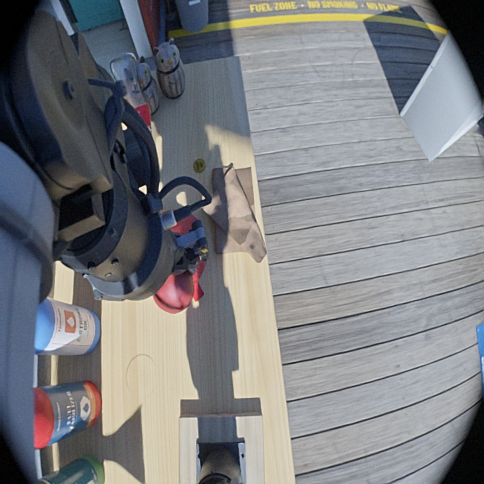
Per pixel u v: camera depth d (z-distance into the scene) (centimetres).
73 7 171.3
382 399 120.9
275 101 167.5
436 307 131.2
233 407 39.5
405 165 153.8
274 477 36.8
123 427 38.9
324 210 147.0
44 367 39.5
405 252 139.6
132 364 41.4
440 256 138.3
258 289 44.1
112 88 12.3
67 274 45.5
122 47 185.9
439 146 143.1
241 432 37.0
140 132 14.4
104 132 11.9
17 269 5.7
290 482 36.5
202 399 39.9
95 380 40.8
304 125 162.3
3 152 5.7
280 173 153.7
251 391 40.0
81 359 41.7
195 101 54.5
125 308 43.8
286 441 38.0
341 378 124.3
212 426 37.3
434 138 144.5
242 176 49.3
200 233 26.4
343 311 132.6
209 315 43.2
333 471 113.5
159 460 37.7
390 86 170.5
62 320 32.5
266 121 163.5
